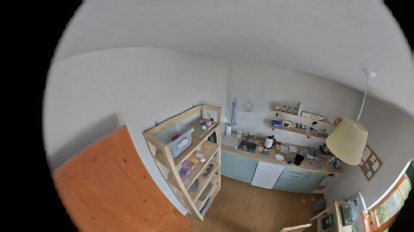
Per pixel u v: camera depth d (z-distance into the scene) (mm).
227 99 2149
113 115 374
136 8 94
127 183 339
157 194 548
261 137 2199
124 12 80
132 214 304
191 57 924
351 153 308
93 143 178
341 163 1371
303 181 1589
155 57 565
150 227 408
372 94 556
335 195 1133
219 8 198
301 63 835
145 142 643
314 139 1801
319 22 152
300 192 1782
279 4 145
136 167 406
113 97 355
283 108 1679
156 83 652
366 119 894
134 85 482
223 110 2074
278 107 1704
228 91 2076
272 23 259
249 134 2280
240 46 665
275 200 1713
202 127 1077
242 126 2265
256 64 1706
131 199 338
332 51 293
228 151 1853
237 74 1888
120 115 423
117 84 362
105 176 214
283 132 1999
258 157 1745
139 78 503
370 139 734
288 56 709
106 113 324
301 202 1562
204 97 1352
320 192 1567
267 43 506
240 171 2003
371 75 199
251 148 2168
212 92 1519
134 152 399
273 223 1246
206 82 1309
